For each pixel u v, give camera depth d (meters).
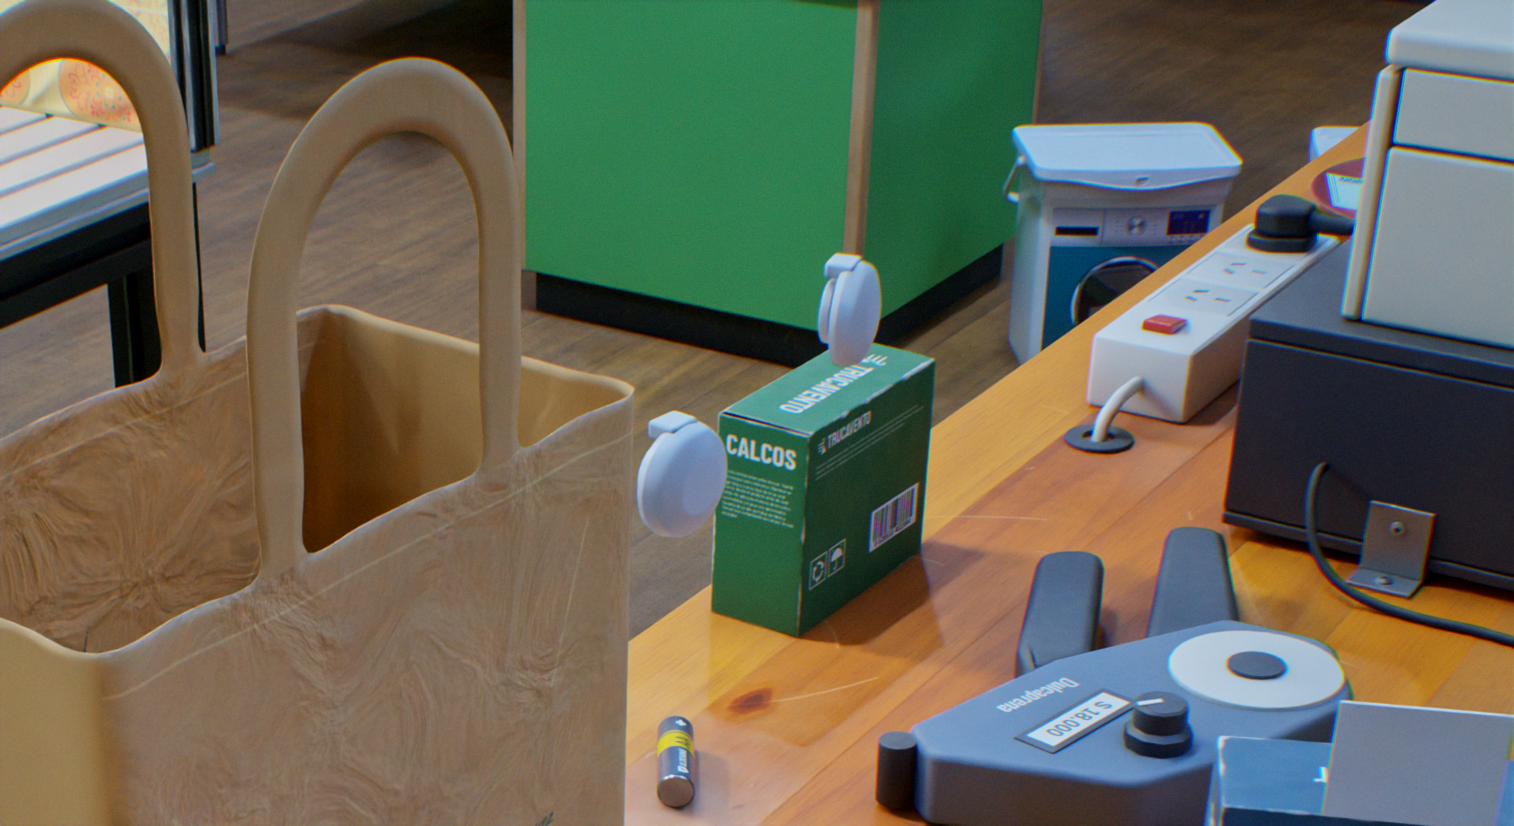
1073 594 1.117
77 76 1.887
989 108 3.997
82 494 0.741
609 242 4.017
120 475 0.750
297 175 0.596
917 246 3.924
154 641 0.605
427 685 0.693
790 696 1.104
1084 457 1.314
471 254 4.429
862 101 3.664
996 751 0.991
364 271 4.369
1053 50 5.453
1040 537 1.233
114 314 1.878
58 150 1.837
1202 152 3.785
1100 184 3.694
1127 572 1.198
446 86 0.626
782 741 1.070
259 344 0.603
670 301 4.022
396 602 0.672
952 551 1.223
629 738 1.076
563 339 4.063
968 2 3.839
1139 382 1.343
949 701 1.096
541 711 0.738
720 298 3.935
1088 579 1.128
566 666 0.741
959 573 1.202
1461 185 1.114
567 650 0.739
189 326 0.753
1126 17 5.670
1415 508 1.166
